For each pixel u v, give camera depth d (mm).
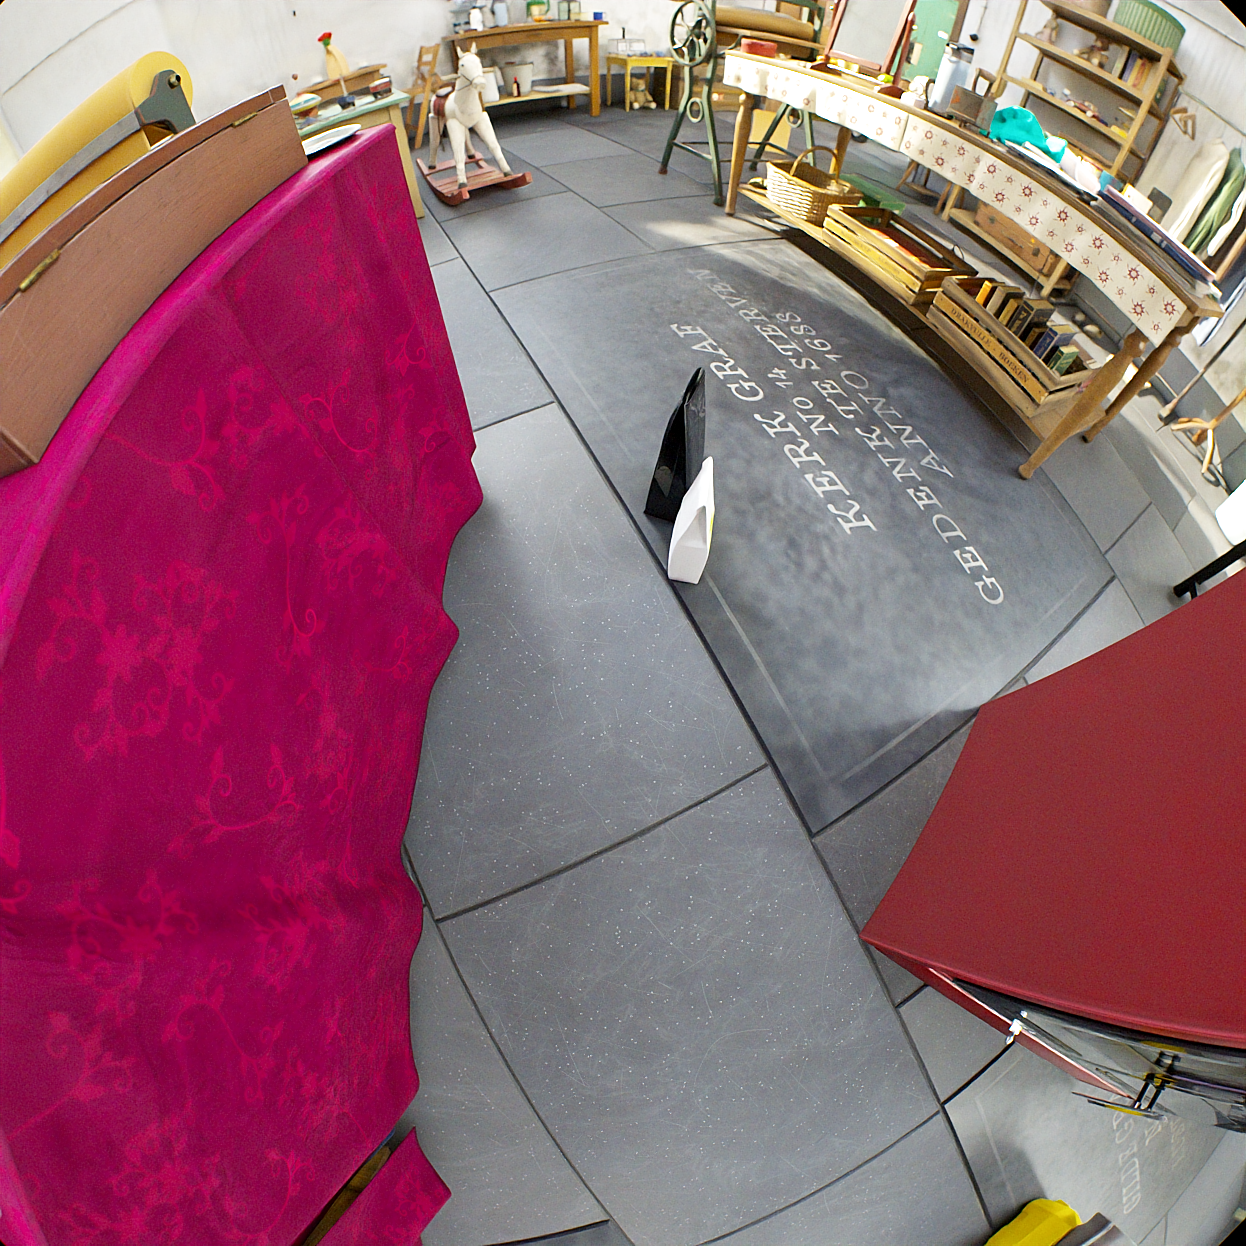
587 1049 645
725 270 1474
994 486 1108
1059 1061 461
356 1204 296
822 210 1345
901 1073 589
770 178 1413
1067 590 984
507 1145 557
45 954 115
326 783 487
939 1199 427
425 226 1693
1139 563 1031
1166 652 392
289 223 306
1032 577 997
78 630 185
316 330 398
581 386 1203
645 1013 672
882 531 1036
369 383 536
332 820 501
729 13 992
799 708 880
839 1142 538
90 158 207
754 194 1529
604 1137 570
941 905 568
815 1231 439
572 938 726
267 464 369
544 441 1127
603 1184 523
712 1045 645
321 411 452
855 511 1055
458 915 738
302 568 449
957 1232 363
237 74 1406
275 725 396
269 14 1113
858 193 1321
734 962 706
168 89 207
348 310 450
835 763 838
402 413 659
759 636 936
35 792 141
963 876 570
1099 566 1018
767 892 753
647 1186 521
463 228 1655
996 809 603
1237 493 1014
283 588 413
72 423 176
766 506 1055
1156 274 450
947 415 1210
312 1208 218
